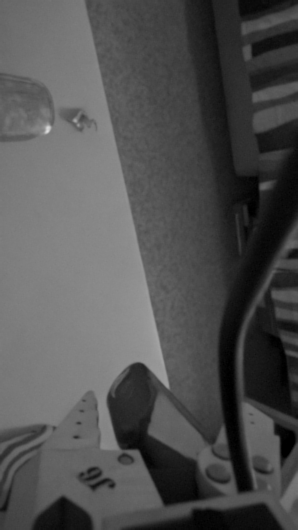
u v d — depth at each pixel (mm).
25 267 304
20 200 297
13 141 288
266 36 1009
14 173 292
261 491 64
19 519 76
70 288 335
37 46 298
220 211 1406
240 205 1409
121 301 377
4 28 279
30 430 316
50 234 318
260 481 86
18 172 294
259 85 1078
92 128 339
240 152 1347
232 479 88
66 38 315
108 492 83
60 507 79
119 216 368
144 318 401
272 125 1071
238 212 1425
